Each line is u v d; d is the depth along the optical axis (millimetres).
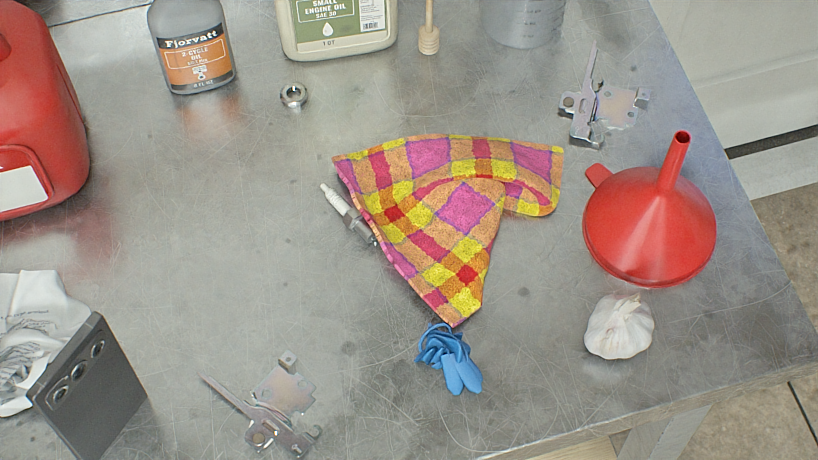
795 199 2085
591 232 1036
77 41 1153
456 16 1169
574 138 1100
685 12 1706
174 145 1095
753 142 2143
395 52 1148
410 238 1043
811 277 2011
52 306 1002
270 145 1096
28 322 983
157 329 1006
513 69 1138
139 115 1111
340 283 1027
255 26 1162
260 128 1105
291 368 989
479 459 952
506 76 1134
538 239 1049
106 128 1104
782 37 1876
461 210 1049
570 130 1093
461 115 1112
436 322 1010
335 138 1100
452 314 999
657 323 1010
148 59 1143
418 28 1162
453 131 1104
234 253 1041
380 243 1022
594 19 1168
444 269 1018
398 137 1100
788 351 998
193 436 960
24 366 966
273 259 1038
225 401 975
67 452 953
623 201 1015
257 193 1071
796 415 1892
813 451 1864
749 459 1857
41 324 984
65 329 983
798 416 1891
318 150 1093
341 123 1108
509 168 1043
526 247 1045
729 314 1014
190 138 1099
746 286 1027
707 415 1892
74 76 1133
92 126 1105
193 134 1101
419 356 991
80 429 891
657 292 1024
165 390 979
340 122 1108
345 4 1070
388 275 1031
